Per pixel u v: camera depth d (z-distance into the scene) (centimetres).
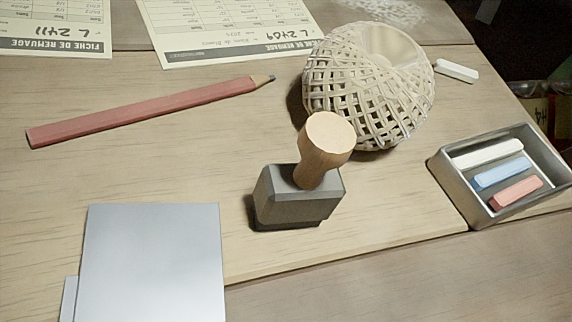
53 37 31.6
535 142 36.4
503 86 42.8
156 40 34.1
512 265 30.6
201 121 30.9
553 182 35.8
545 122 77.2
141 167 27.6
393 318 26.1
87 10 34.0
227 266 25.3
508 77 200.2
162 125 29.8
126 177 26.9
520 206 31.0
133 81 31.4
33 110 28.0
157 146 28.8
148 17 35.3
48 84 29.4
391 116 28.1
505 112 40.5
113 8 35.0
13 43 30.4
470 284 28.8
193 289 22.6
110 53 32.1
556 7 252.8
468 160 33.4
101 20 33.8
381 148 31.2
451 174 31.9
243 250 26.1
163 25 35.2
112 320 20.8
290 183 24.2
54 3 33.5
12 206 24.2
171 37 34.7
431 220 31.1
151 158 28.1
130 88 30.9
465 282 28.8
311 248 27.3
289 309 24.8
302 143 21.5
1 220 23.7
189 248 23.8
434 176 33.4
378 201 30.8
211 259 23.7
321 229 28.3
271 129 32.1
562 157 41.4
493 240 31.4
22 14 32.1
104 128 28.1
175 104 30.2
